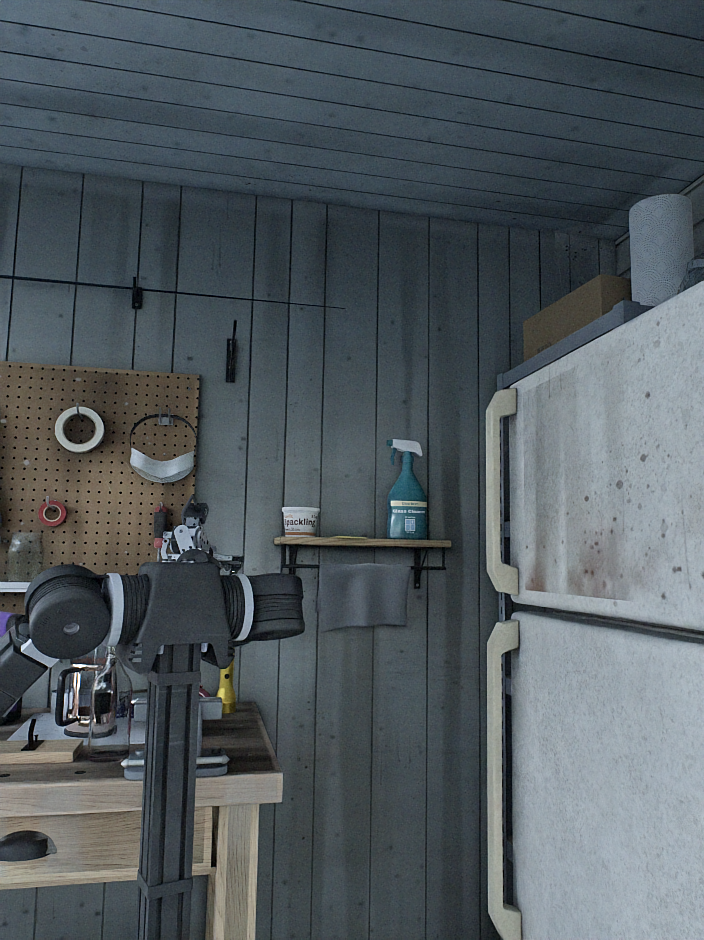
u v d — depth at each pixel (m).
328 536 1.881
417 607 1.912
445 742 1.887
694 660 0.757
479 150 1.716
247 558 1.828
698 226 1.823
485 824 1.886
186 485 1.792
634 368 0.886
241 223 1.926
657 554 0.826
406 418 1.966
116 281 1.835
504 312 2.070
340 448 1.915
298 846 1.775
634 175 1.813
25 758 1.230
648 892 0.814
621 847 0.869
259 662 1.805
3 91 1.522
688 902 0.749
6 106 1.574
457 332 2.030
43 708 1.668
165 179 1.873
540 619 1.106
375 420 1.950
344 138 1.676
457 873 1.855
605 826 0.904
